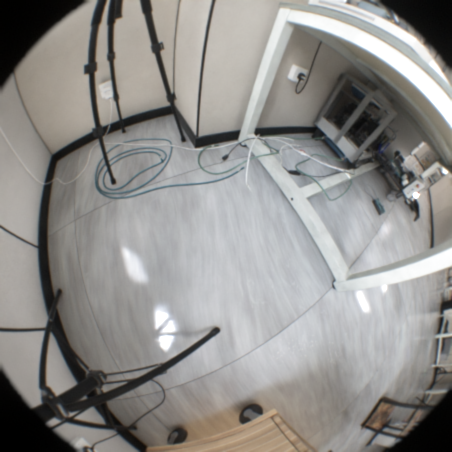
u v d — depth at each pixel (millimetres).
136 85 542
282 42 287
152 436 197
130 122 722
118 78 442
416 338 535
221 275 533
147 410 270
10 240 176
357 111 596
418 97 168
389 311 592
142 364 358
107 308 405
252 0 132
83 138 591
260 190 704
